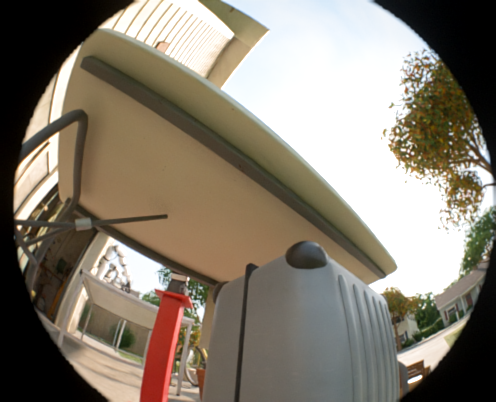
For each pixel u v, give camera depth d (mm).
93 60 177
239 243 514
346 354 134
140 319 1993
